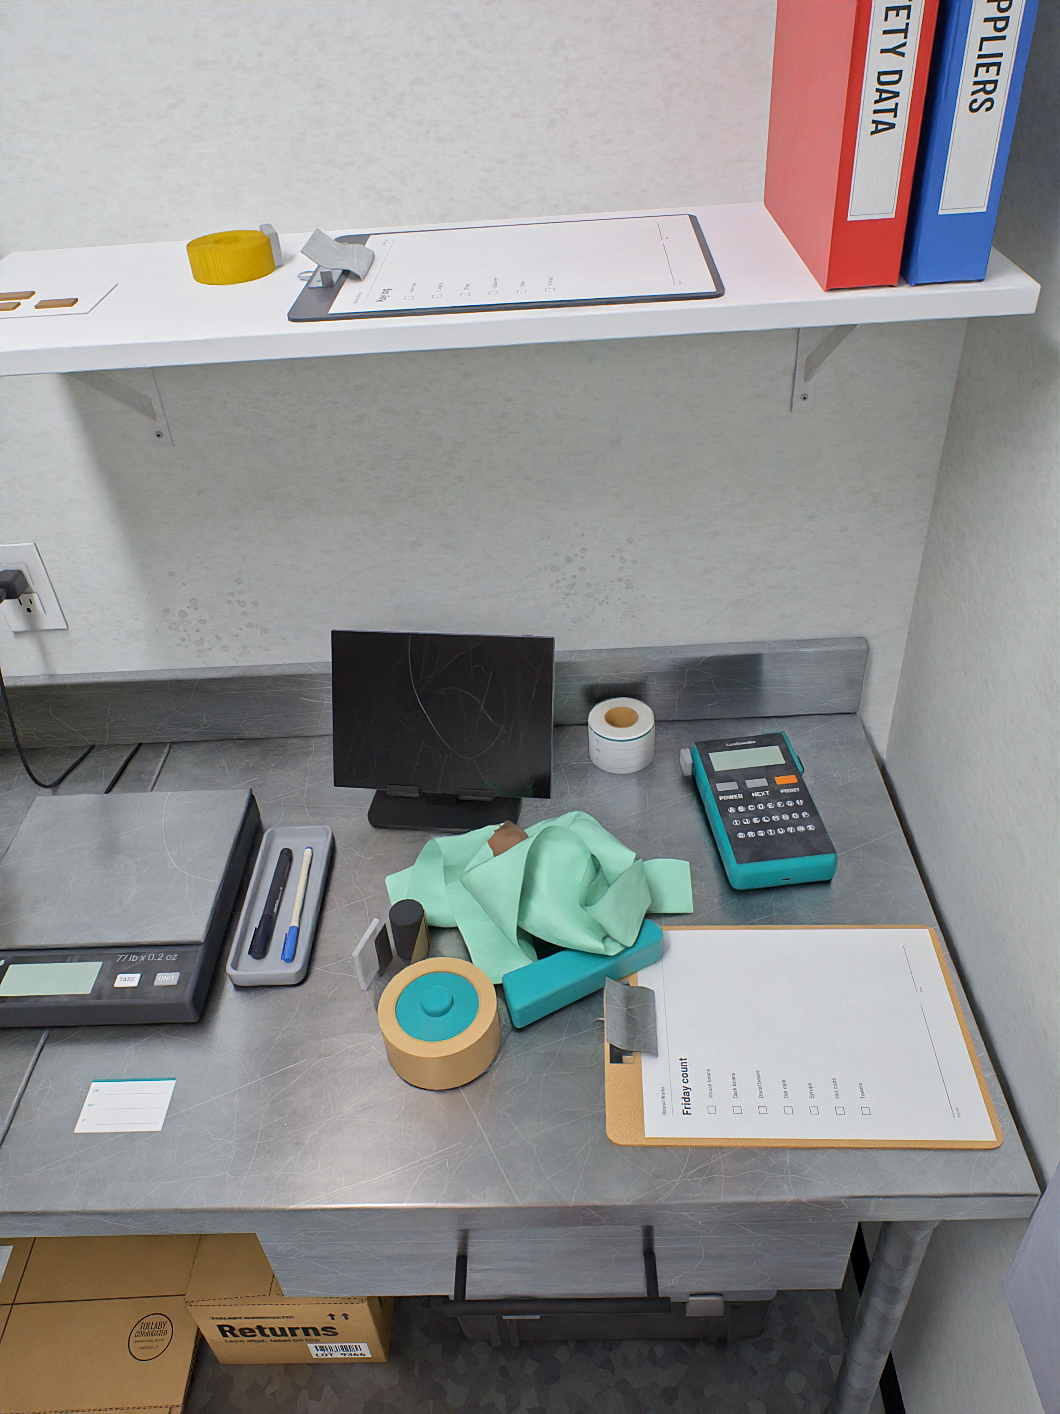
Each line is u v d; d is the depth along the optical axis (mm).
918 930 1015
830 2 695
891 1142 850
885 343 1032
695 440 1096
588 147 930
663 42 881
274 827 1160
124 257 945
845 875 1080
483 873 984
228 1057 958
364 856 1146
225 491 1139
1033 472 888
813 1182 832
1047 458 861
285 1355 1351
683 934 1030
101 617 1241
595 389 1064
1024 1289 587
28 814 1167
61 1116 921
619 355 1043
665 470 1117
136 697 1281
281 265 888
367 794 1225
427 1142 880
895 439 1093
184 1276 1436
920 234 717
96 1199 860
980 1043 919
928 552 1156
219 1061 955
